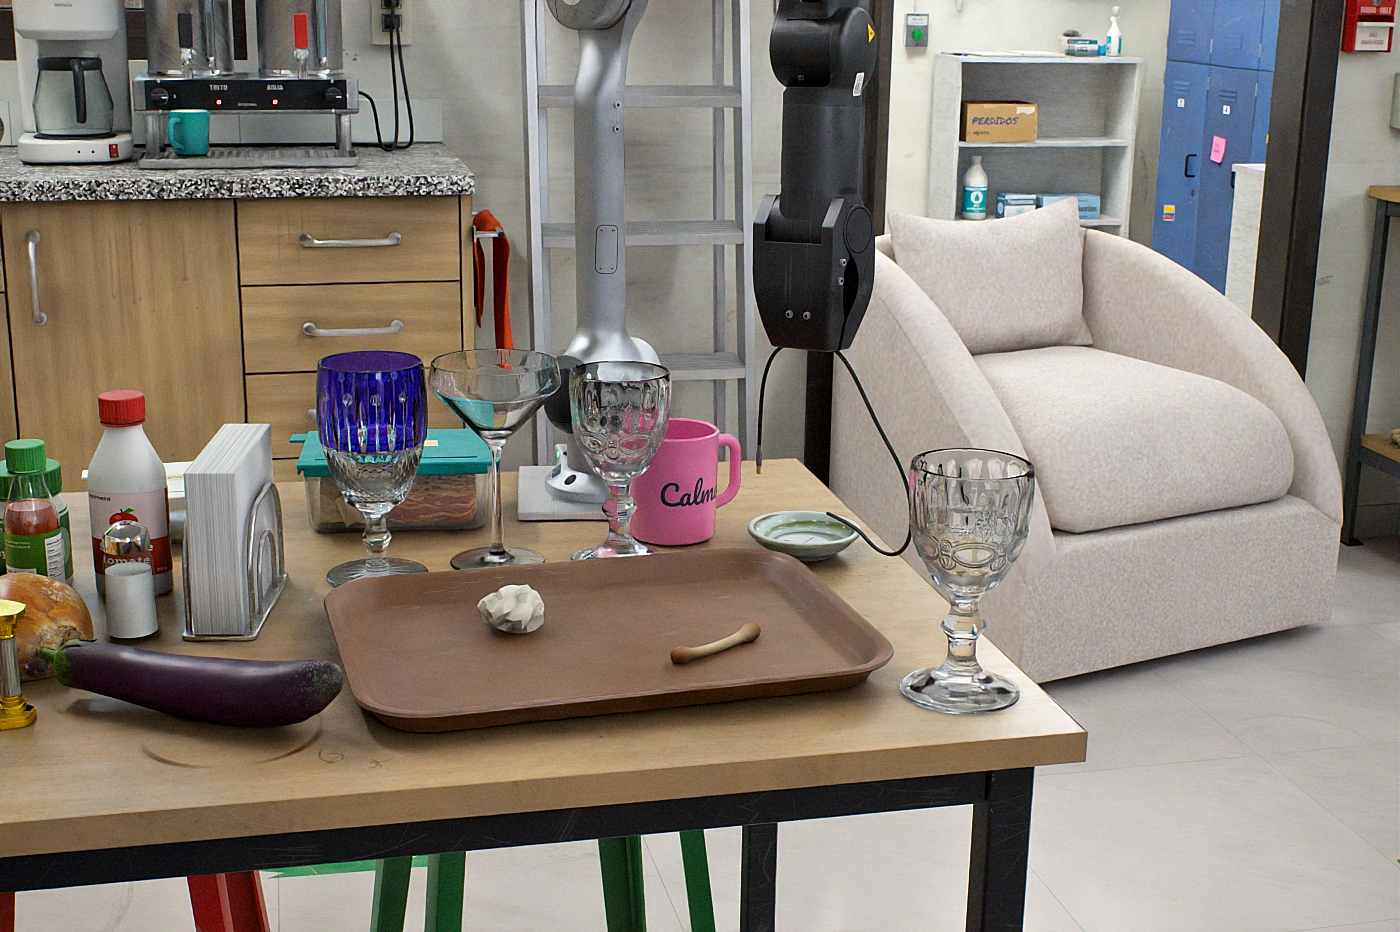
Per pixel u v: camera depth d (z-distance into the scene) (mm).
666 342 3602
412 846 1133
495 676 1255
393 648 1303
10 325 2802
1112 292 3735
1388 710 3118
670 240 3339
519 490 1685
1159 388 3297
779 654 1304
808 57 1452
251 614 1327
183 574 1317
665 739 1166
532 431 3386
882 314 3364
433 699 1214
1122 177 6426
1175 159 6126
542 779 1107
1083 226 6627
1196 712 3099
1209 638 3313
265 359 2905
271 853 1113
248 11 3258
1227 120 5777
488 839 1143
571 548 1546
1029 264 3624
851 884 2497
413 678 1249
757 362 3656
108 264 2811
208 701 1155
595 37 1594
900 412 3286
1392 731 3031
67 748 1137
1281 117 3857
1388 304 3953
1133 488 3146
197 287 2851
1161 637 3250
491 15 3357
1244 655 3363
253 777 1101
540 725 1184
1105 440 3132
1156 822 2693
